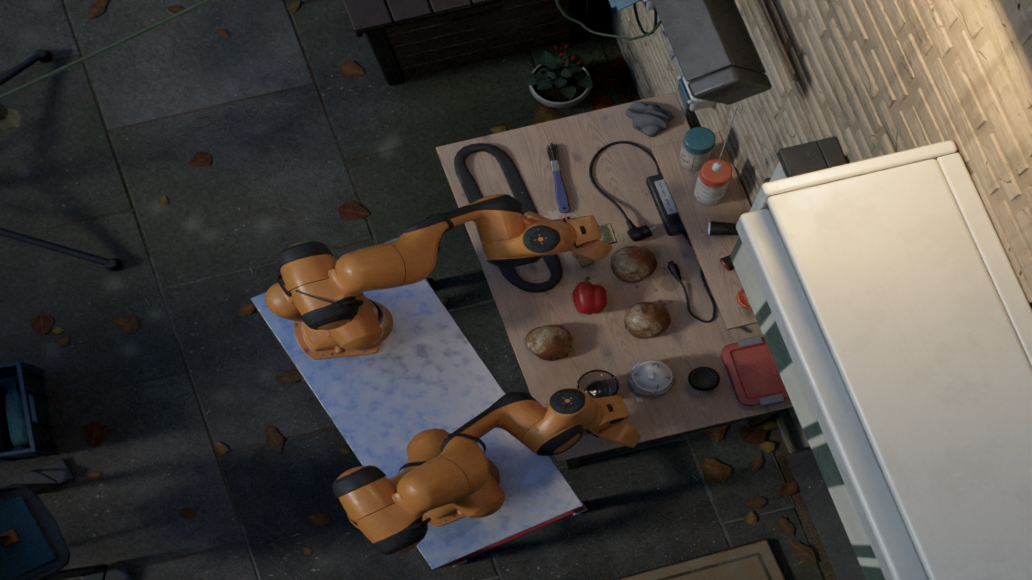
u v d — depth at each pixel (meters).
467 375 3.945
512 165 3.901
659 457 4.601
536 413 3.430
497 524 3.866
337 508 4.598
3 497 4.319
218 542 4.588
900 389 1.961
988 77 1.833
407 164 4.809
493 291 3.843
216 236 4.778
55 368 4.709
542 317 3.826
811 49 2.570
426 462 3.264
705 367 3.683
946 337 1.972
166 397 4.681
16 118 4.875
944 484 1.935
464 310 4.709
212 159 4.829
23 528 4.285
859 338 1.975
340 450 4.628
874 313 1.981
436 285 4.728
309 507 4.601
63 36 4.927
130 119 4.865
